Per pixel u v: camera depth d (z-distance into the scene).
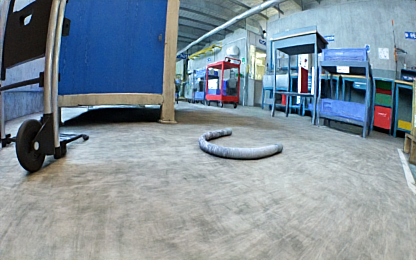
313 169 0.464
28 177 0.264
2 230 0.110
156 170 0.425
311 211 0.264
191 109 2.639
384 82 1.873
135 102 1.058
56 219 0.189
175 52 1.130
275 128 1.280
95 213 0.232
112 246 0.181
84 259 0.148
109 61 0.946
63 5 0.342
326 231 0.206
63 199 0.240
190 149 0.621
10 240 0.108
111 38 0.927
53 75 0.364
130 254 0.176
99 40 0.893
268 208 0.287
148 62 1.062
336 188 0.335
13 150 0.376
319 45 1.808
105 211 0.243
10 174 0.242
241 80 7.027
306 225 0.230
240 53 6.979
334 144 0.834
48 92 0.345
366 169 0.434
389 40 1.827
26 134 0.264
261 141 0.811
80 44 0.839
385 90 2.034
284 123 1.697
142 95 1.073
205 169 0.454
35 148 0.290
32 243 0.129
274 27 5.174
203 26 13.205
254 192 0.344
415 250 0.074
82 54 0.856
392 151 0.695
